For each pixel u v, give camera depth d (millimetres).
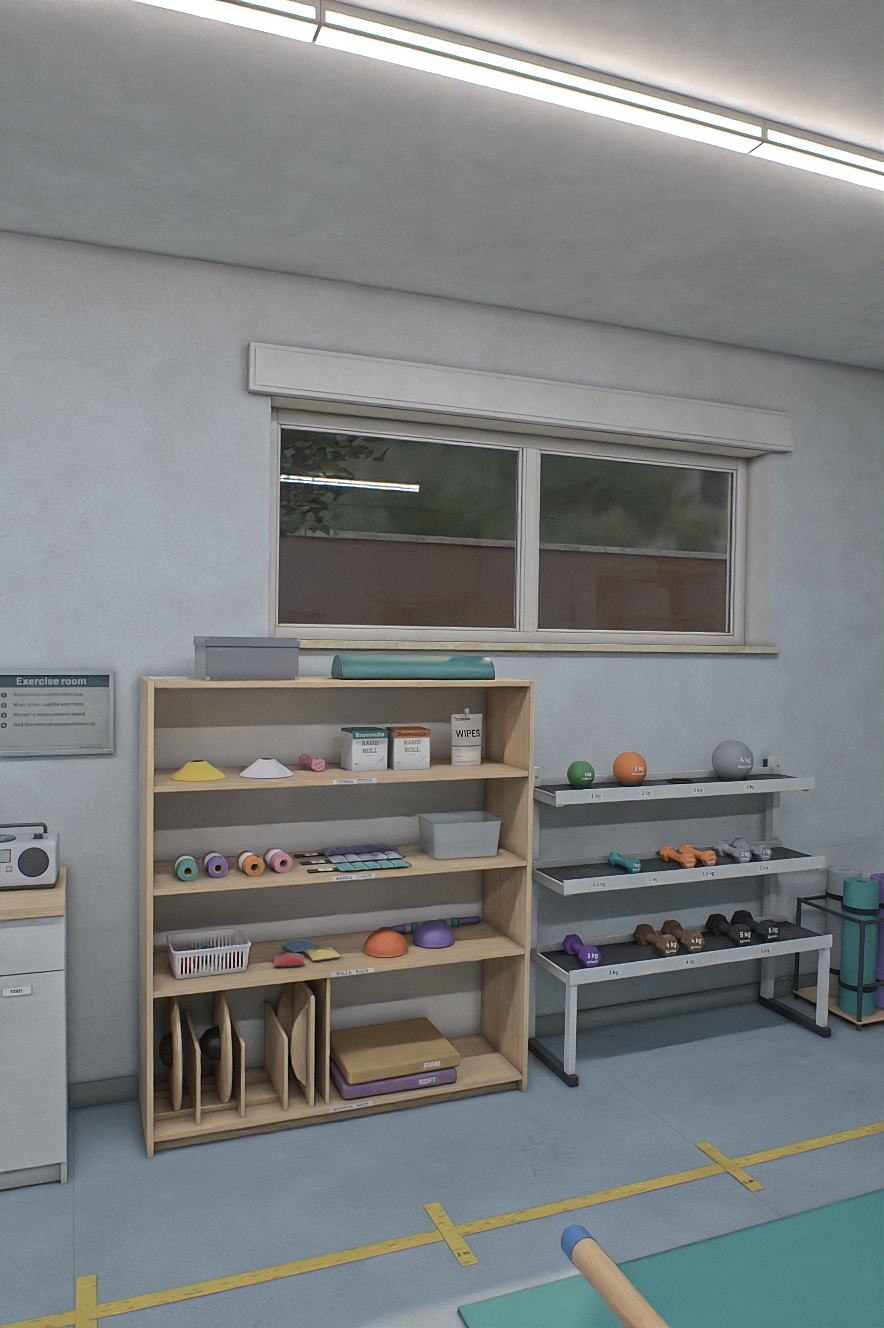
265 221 3070
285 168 2713
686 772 4178
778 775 4292
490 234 3147
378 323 3660
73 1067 3326
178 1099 3063
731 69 2192
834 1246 2592
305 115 2429
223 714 3457
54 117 2442
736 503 4532
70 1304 2330
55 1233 2613
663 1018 4226
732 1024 4165
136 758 3376
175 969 3118
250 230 3141
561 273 3476
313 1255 2550
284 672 3221
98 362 3286
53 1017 2816
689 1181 2933
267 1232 2647
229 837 3478
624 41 2097
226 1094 3133
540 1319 2302
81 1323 2262
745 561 4556
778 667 4437
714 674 4301
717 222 3017
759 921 4233
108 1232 2626
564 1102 3440
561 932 4046
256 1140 3141
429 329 3738
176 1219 2696
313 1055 3235
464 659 3516
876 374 4612
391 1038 3550
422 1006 3785
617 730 4118
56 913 2797
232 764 3475
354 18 1991
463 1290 2419
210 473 3442
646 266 3392
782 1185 2911
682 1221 2725
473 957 3424
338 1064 3400
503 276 3516
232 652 3148
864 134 2459
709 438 4197
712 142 2410
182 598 3419
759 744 4409
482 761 3734
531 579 4125
